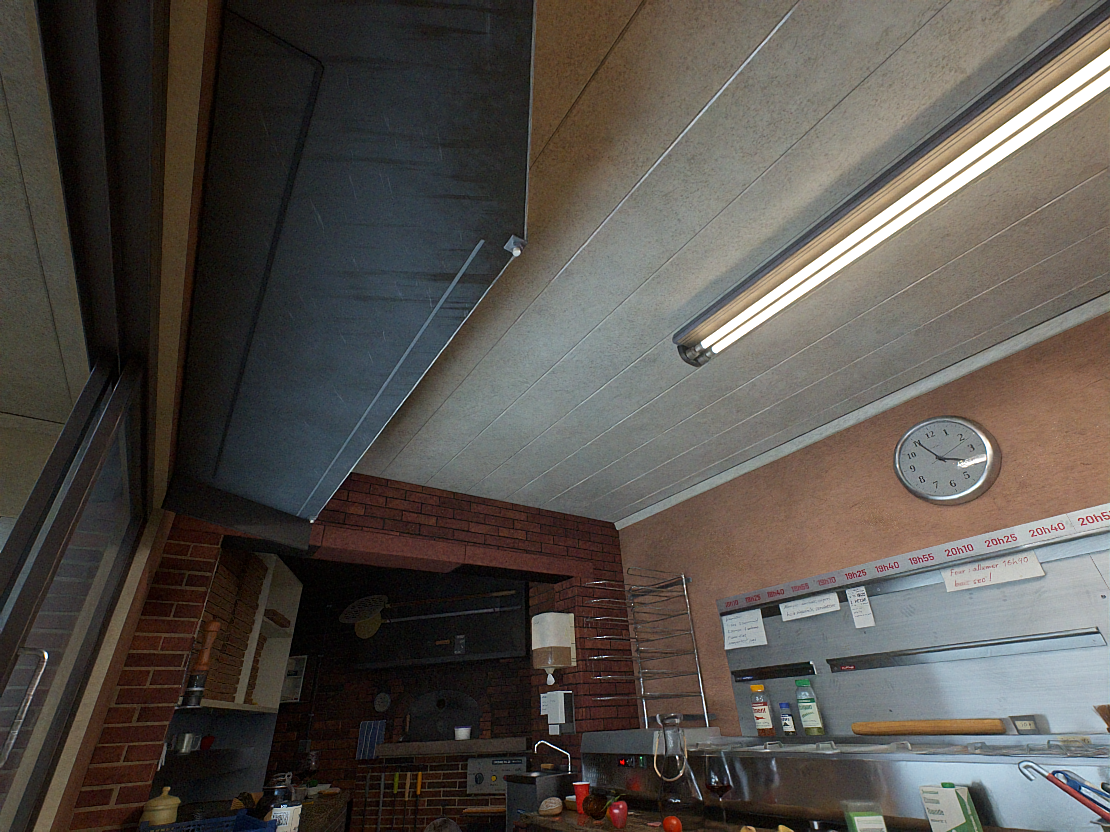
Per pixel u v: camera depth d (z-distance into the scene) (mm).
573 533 3318
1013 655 1723
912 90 1132
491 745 3230
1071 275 1655
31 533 774
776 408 2305
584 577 3213
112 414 887
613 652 3085
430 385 2028
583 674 2910
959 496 1925
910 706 1922
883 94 1136
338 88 640
